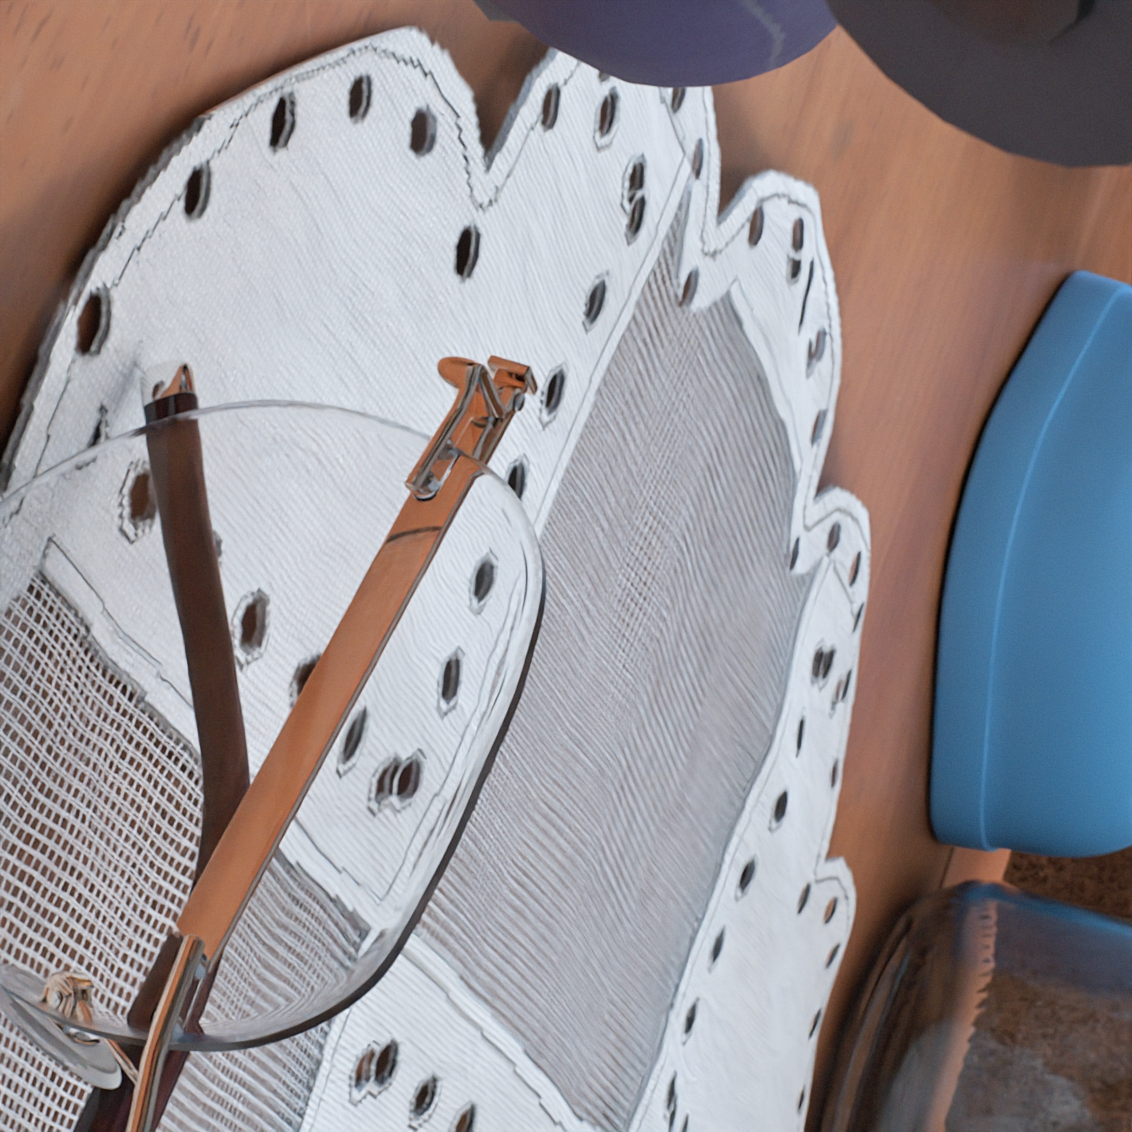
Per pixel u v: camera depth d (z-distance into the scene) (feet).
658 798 1.312
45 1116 0.824
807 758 1.479
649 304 1.158
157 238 0.777
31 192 0.731
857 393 1.460
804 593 1.425
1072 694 1.717
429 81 0.902
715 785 1.353
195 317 0.807
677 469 1.234
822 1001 1.635
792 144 1.278
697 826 1.376
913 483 1.602
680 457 1.234
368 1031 1.040
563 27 0.254
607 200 1.047
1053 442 1.705
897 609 1.632
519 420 1.032
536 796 1.129
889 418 1.526
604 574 1.161
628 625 1.222
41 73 0.721
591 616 1.178
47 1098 0.823
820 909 1.566
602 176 1.037
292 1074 1.007
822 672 1.517
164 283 0.787
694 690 1.324
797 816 1.480
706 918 1.380
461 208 0.936
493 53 0.968
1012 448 1.702
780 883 1.466
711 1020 1.438
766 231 1.217
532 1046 1.233
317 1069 1.005
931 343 1.571
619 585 1.200
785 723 1.410
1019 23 0.185
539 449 1.056
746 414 1.259
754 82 1.214
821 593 1.439
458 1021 1.102
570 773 1.198
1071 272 1.859
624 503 1.155
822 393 1.360
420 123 0.930
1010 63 0.190
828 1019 1.709
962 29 0.191
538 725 1.126
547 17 0.254
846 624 1.478
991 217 1.634
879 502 1.545
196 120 0.785
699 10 0.247
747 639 1.347
